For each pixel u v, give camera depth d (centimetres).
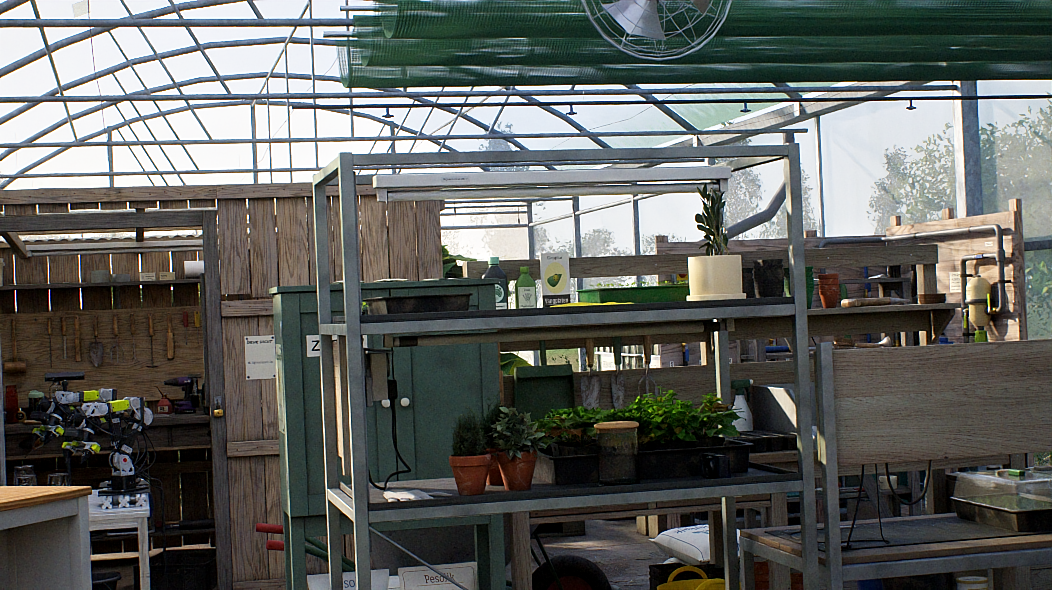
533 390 632.0
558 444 419.9
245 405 805.7
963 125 875.5
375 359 415.7
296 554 546.5
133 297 1032.2
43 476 1013.6
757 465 421.9
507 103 622.2
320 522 549.0
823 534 437.5
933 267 675.7
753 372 654.5
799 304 395.5
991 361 410.4
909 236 901.1
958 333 865.1
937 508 674.4
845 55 507.1
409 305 392.7
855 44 502.5
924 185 3086.0
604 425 392.8
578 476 404.9
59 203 787.0
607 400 640.4
